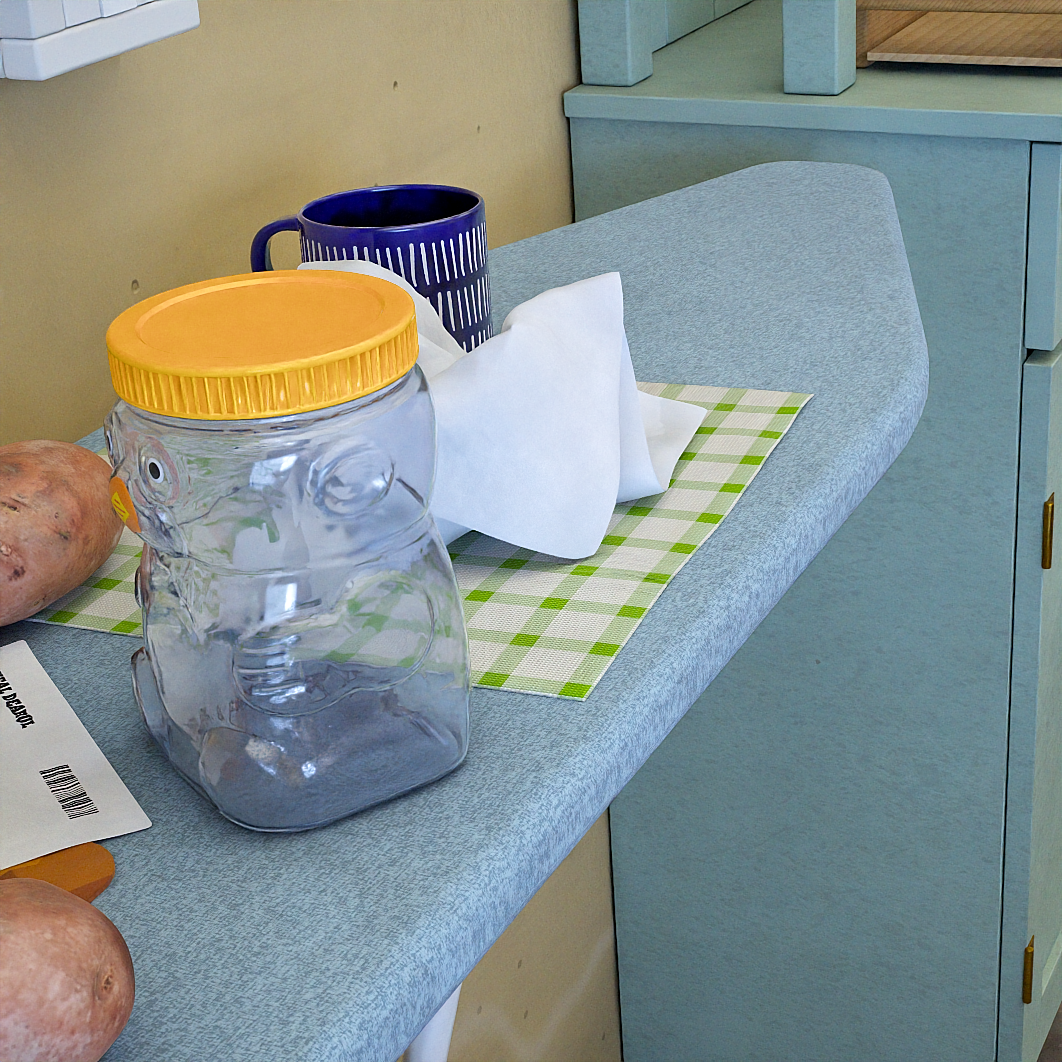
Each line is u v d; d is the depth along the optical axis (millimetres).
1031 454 1390
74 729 681
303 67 1147
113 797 639
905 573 1469
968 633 1465
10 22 875
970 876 1548
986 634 1458
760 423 889
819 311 1025
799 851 1612
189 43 1052
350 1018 535
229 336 588
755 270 1094
